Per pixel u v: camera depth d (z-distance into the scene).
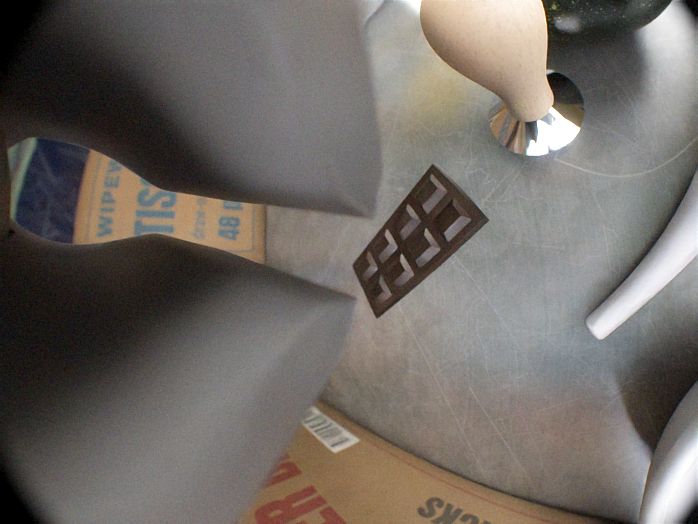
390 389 0.198
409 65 0.173
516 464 0.101
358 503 0.117
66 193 0.464
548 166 0.099
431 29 0.051
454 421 0.144
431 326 0.166
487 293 0.132
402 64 0.179
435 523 0.091
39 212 0.388
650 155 0.054
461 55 0.054
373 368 0.217
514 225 0.118
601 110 0.070
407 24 0.168
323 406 0.284
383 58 0.199
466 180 0.142
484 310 0.133
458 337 0.147
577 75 0.075
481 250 0.136
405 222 0.177
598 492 0.056
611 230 0.075
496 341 0.126
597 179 0.079
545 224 0.104
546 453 0.088
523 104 0.078
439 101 0.153
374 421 0.215
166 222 0.372
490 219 0.130
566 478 0.074
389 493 0.126
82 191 0.258
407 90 0.177
